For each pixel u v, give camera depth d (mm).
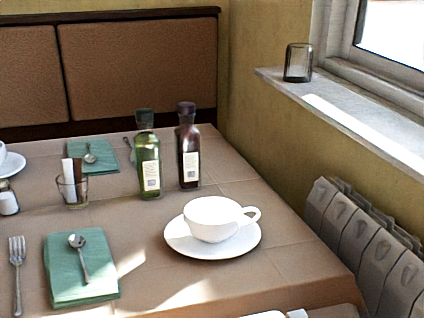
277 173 1688
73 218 955
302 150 1485
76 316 721
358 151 1208
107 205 999
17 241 887
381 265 980
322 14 1308
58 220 949
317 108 1076
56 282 772
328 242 1161
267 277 800
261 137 1765
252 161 1889
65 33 1648
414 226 1059
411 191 1049
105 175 1115
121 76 1779
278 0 1461
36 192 1045
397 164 851
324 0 1289
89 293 749
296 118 1485
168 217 959
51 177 1106
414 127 977
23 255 846
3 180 932
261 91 1694
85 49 1693
